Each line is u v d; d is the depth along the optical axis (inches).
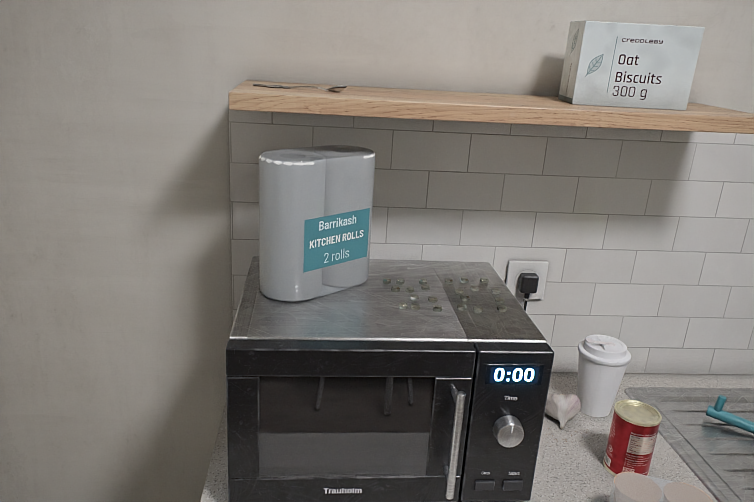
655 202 50.16
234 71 44.35
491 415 36.02
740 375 56.33
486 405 35.77
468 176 48.06
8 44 42.56
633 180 49.37
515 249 50.44
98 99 44.19
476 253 50.26
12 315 48.91
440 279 44.24
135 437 53.49
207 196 47.15
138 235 47.68
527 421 36.38
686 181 49.80
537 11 44.83
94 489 54.83
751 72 47.71
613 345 47.49
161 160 45.96
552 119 38.25
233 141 45.61
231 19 43.22
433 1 43.98
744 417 50.17
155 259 48.42
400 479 36.95
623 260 51.62
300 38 44.01
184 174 46.45
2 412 51.59
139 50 43.37
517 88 46.52
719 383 54.72
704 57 47.01
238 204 47.20
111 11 42.42
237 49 43.89
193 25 43.13
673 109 41.41
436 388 35.10
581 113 38.29
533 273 50.51
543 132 47.44
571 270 51.51
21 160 45.12
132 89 44.17
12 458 53.09
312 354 33.70
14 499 54.43
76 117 44.47
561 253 50.92
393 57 44.99
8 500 54.41
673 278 52.59
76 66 43.36
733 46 46.93
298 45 44.15
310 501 36.90
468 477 37.34
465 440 37.01
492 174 48.18
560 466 42.60
